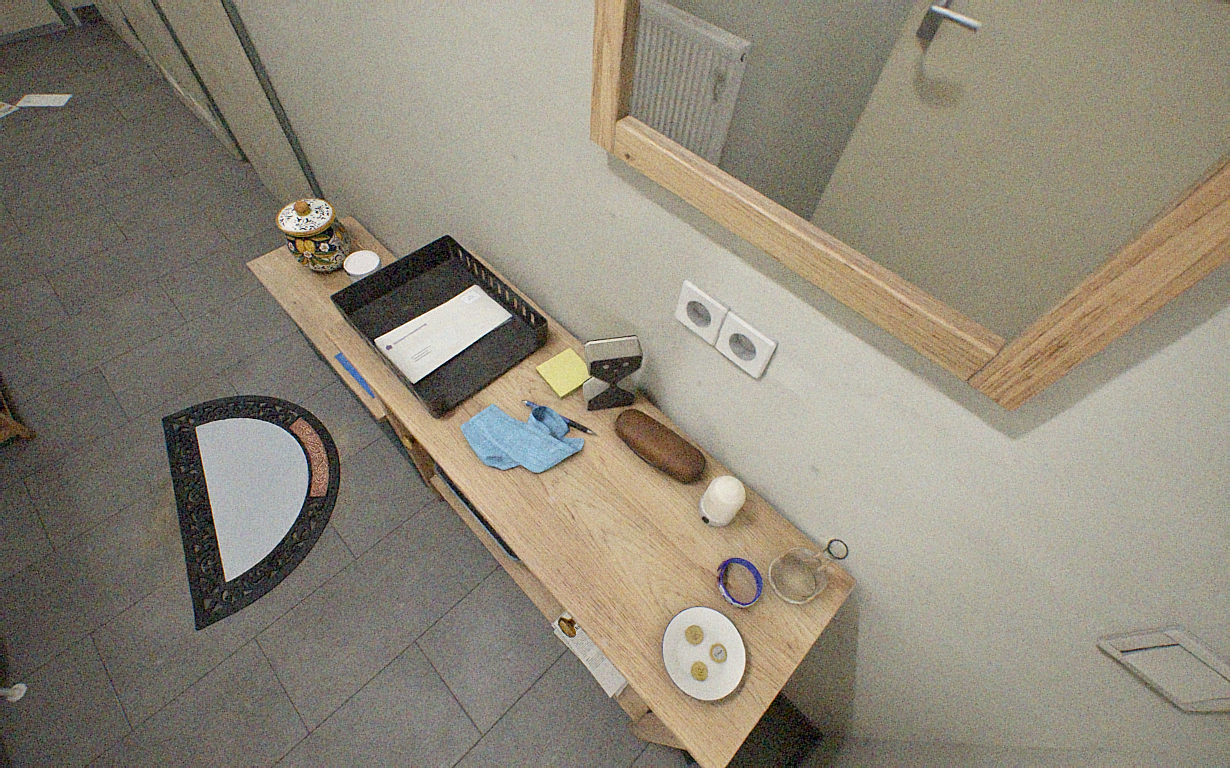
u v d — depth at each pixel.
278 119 1.572
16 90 2.659
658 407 0.896
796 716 1.282
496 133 0.770
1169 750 0.526
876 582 0.727
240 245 2.141
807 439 0.657
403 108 0.945
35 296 1.942
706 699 0.623
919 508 0.585
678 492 0.792
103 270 2.029
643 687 0.648
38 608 1.375
